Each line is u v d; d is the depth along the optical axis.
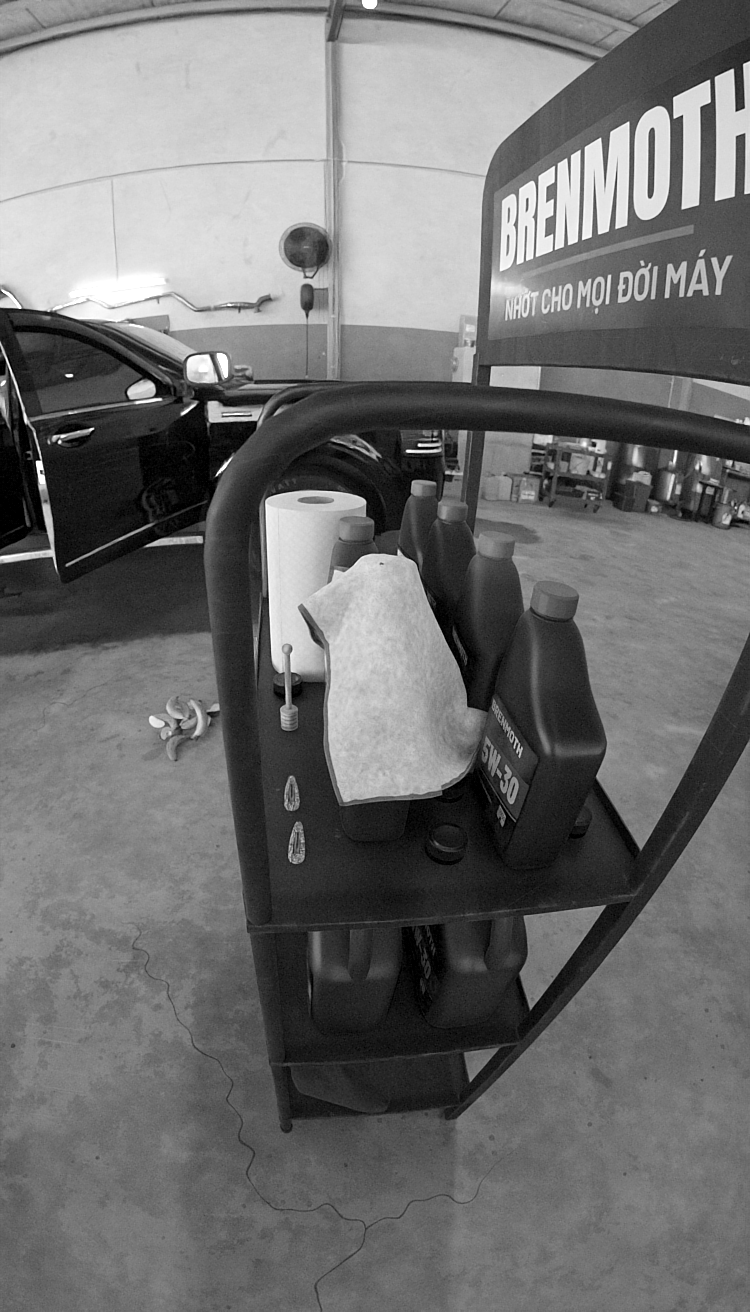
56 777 1.864
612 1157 0.838
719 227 0.196
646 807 1.683
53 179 3.799
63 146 3.524
